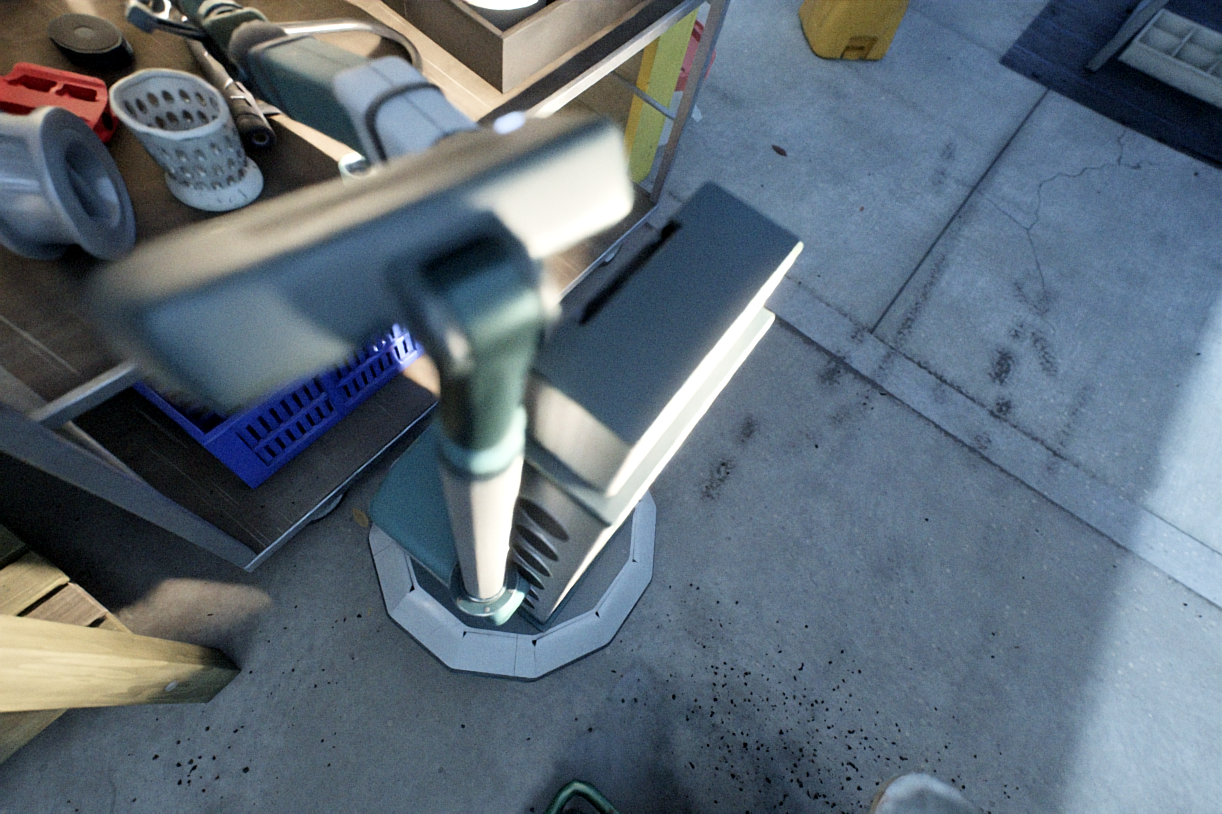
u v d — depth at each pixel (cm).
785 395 164.2
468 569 60.6
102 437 110.4
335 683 115.9
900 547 149.5
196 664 97.8
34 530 120.0
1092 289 203.0
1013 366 182.8
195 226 74.2
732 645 131.6
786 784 121.9
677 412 49.6
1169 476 173.3
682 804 117.1
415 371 126.4
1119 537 162.0
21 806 103.6
